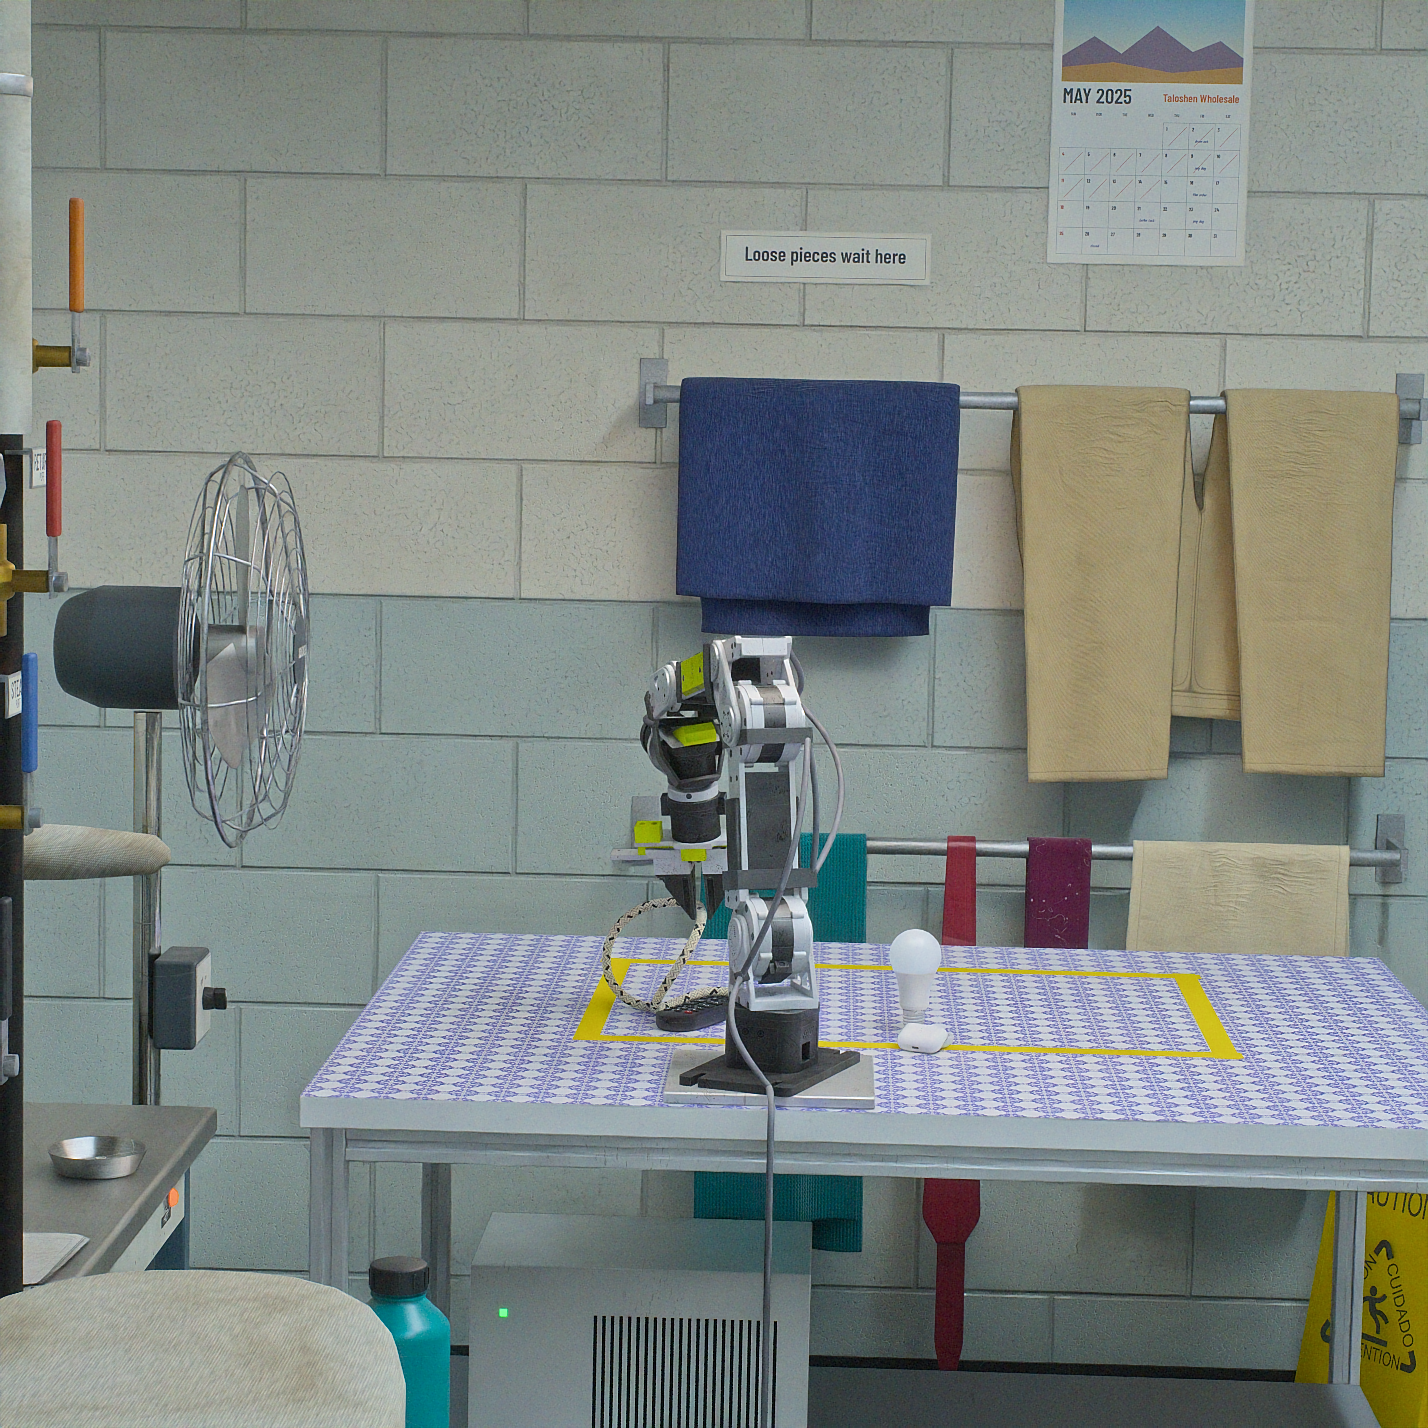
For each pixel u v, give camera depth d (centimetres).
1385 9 479.0
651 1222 412.2
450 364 488.0
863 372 486.4
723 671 361.3
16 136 235.3
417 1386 215.1
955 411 472.3
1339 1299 446.8
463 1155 350.4
